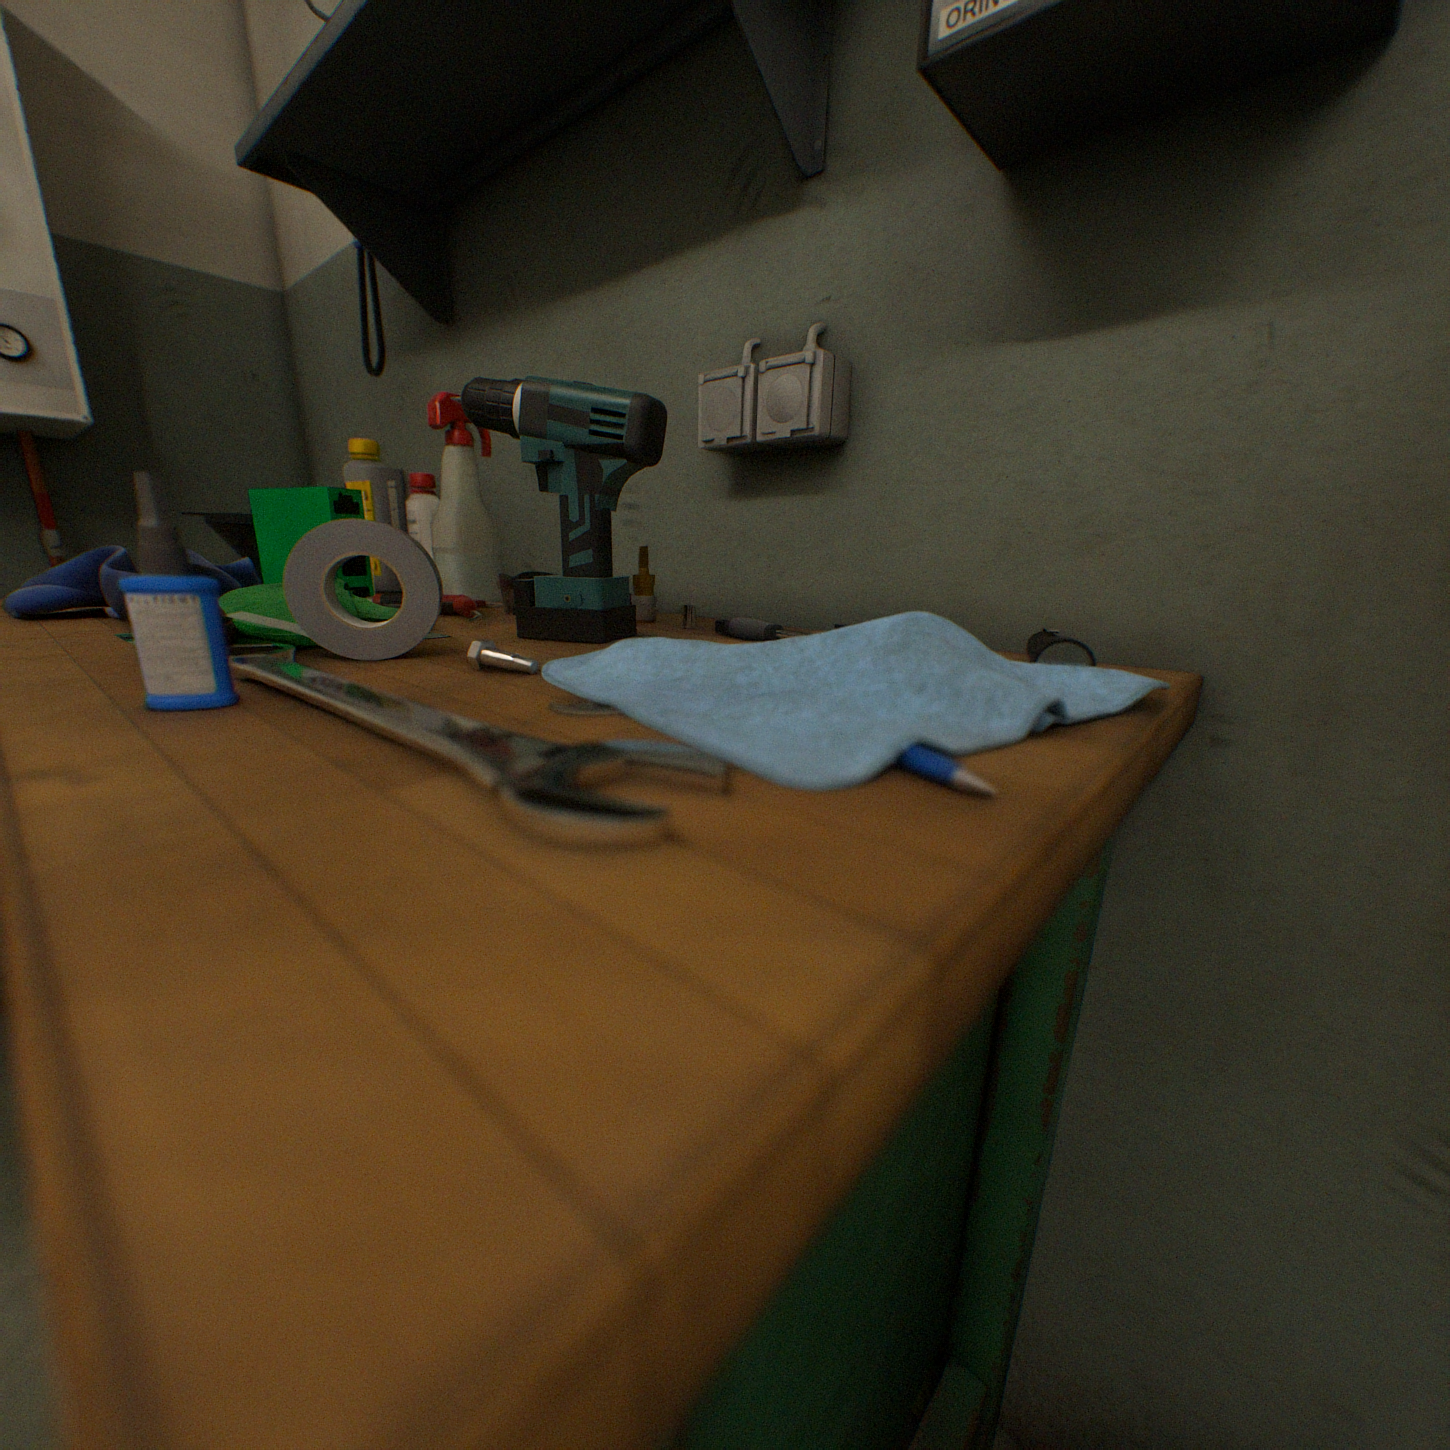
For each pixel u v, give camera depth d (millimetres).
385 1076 104
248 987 124
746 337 694
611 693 363
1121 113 440
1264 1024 503
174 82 1290
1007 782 243
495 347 990
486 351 1007
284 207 1390
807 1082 106
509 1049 110
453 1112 98
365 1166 89
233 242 1401
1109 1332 634
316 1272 76
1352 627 429
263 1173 88
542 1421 69
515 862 175
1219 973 516
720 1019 118
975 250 534
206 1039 111
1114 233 472
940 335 564
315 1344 69
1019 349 526
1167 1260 585
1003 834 198
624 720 318
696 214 706
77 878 162
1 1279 870
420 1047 110
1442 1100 444
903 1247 468
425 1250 79
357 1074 104
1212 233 438
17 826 190
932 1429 586
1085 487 514
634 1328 79
